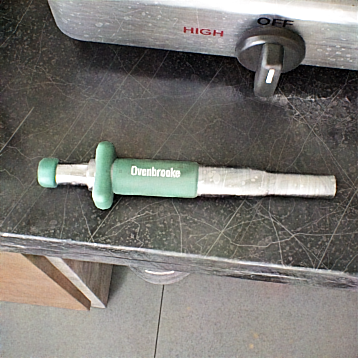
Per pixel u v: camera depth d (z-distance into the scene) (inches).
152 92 17.11
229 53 16.02
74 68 17.30
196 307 47.87
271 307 47.97
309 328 47.53
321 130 16.84
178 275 45.77
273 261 15.69
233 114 16.94
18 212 15.98
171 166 15.50
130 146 16.60
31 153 16.49
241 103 17.05
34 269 27.41
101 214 16.00
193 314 47.71
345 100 17.13
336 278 16.18
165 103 17.01
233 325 47.50
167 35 15.50
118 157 16.50
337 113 17.00
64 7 14.84
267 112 16.98
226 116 16.92
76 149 16.55
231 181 15.45
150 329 47.30
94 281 39.73
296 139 16.74
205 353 46.82
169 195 15.66
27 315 47.47
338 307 48.06
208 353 46.82
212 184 15.45
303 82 17.28
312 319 47.74
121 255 16.53
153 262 16.99
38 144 16.57
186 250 15.74
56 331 47.14
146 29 15.34
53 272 30.11
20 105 16.92
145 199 16.15
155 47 16.16
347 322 47.71
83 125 16.76
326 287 17.66
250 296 48.21
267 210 16.11
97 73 17.26
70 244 15.87
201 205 16.12
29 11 17.84
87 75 17.23
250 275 17.21
